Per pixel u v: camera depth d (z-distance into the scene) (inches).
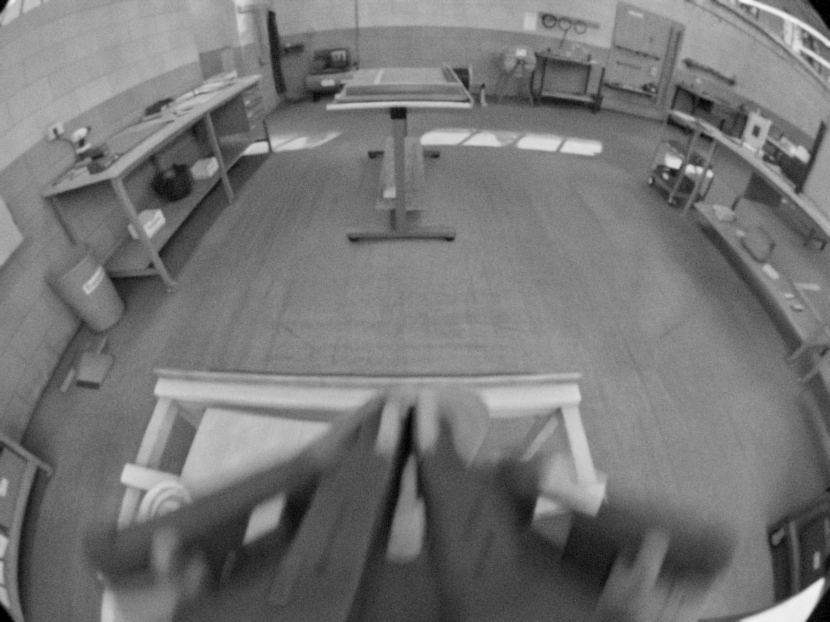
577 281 80.38
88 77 58.91
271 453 17.77
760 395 54.70
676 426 52.79
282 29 180.56
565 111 198.16
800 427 46.96
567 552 2.37
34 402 52.15
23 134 42.89
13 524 28.47
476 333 69.44
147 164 94.38
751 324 69.46
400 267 83.77
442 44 192.57
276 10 170.27
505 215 100.79
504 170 123.90
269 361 64.68
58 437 48.70
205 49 182.87
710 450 48.43
